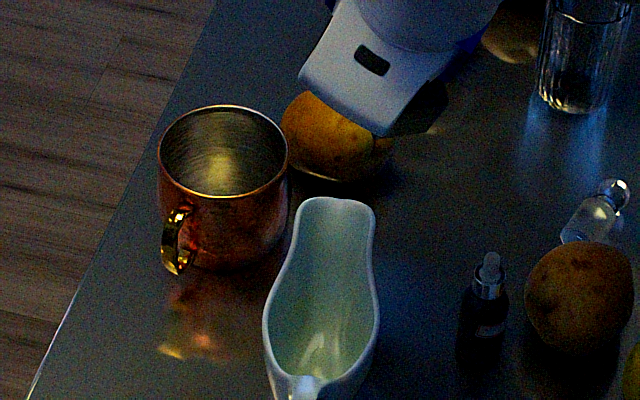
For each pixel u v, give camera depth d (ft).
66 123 8.367
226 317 3.949
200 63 4.538
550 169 4.317
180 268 3.939
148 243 4.096
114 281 4.010
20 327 7.489
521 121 4.433
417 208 4.207
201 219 3.864
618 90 4.527
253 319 3.948
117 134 8.328
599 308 3.757
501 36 4.658
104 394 3.786
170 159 4.049
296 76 4.517
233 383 3.820
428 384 3.839
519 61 4.591
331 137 4.080
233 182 4.182
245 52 4.574
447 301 4.007
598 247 3.847
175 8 8.985
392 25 3.225
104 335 3.899
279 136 3.963
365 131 4.094
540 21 4.707
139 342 3.889
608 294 3.769
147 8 8.976
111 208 7.992
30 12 8.919
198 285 4.012
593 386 3.852
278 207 3.923
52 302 7.592
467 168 4.308
